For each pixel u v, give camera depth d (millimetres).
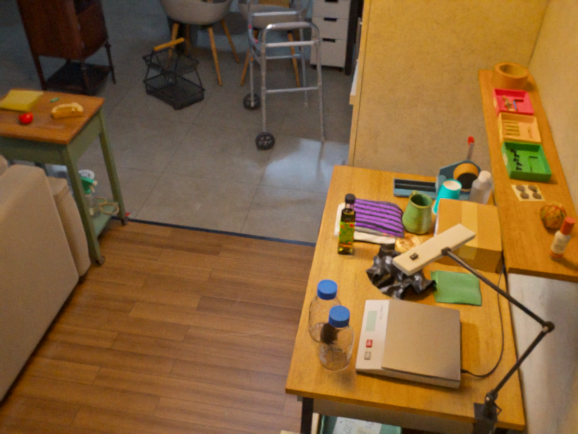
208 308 2714
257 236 3115
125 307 2693
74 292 2748
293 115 4114
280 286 2844
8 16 5200
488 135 1495
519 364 1220
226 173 3540
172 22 4682
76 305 2688
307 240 3111
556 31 1600
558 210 1178
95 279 2818
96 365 2444
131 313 2668
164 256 2963
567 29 1504
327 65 4612
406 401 1402
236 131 3913
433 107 1995
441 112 2003
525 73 1671
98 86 4295
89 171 3479
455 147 2084
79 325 2600
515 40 1807
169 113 4050
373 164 2183
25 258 2195
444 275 1731
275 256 3004
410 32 1838
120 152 3655
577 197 1272
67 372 2411
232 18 5425
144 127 3894
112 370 2429
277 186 3465
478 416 1375
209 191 3395
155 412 2292
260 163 3640
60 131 2419
